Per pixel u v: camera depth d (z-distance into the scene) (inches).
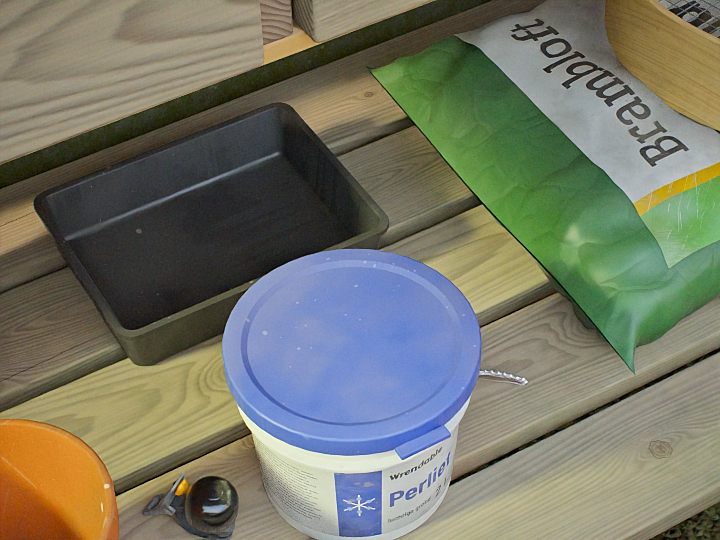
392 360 41.53
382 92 57.12
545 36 52.86
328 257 44.00
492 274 50.87
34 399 47.78
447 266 51.16
